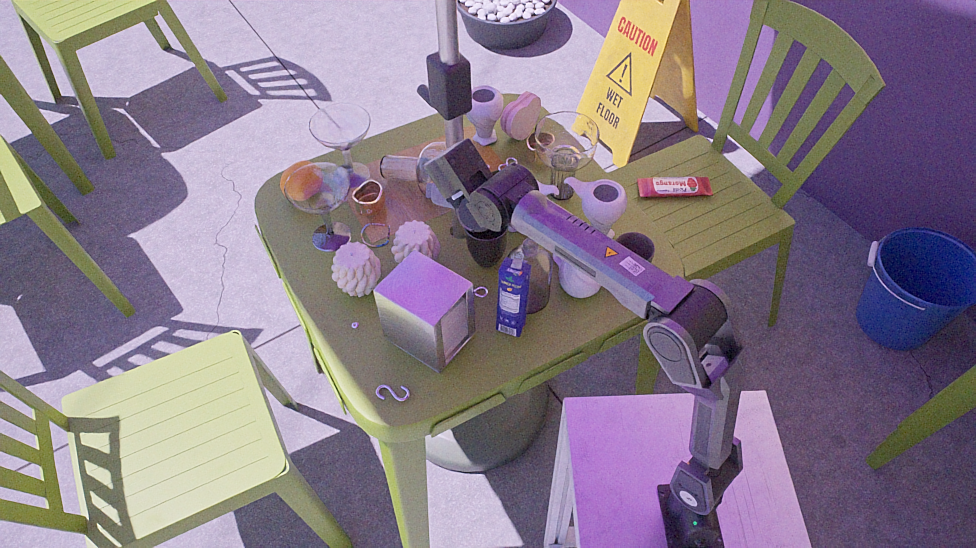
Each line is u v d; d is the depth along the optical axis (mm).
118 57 2987
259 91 2852
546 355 1290
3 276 2306
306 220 1486
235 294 2259
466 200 973
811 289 2260
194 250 2367
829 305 2223
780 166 1833
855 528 1814
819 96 1698
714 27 2516
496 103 1524
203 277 2300
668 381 2067
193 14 3169
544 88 2854
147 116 2765
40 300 2249
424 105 2796
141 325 2191
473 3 2962
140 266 2328
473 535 1809
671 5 2217
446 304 1179
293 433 1977
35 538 1810
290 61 2966
